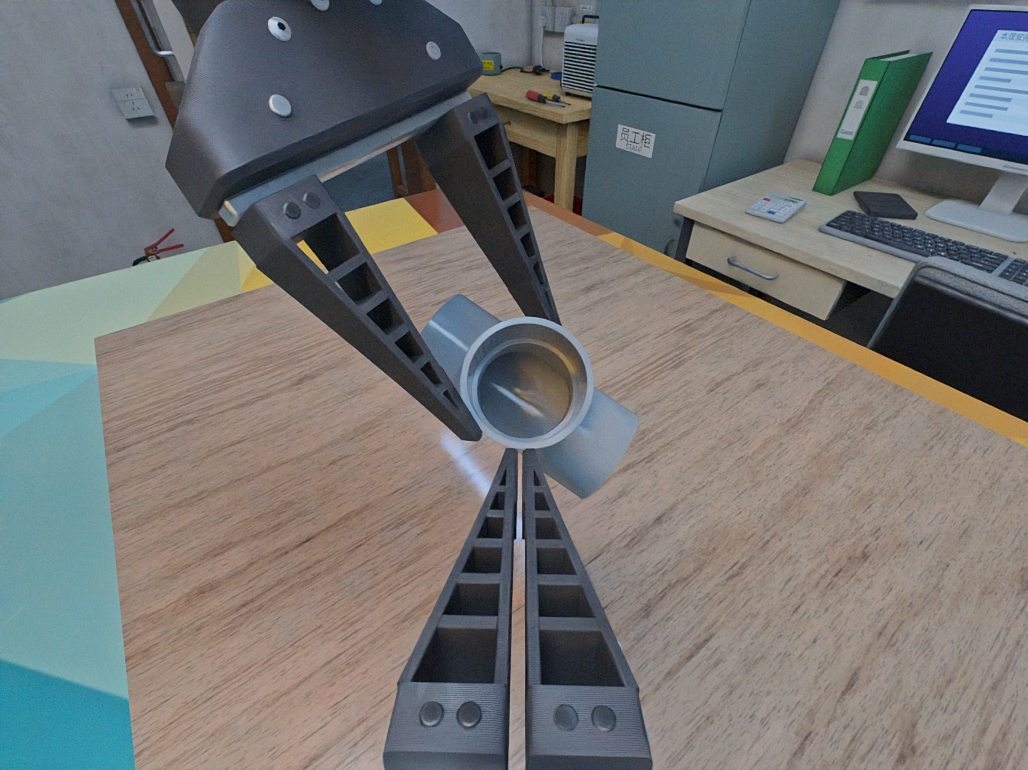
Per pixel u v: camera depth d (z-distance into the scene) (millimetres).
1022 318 617
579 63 1699
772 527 451
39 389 619
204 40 120
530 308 220
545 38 2254
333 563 429
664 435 540
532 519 143
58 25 1434
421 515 466
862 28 1306
